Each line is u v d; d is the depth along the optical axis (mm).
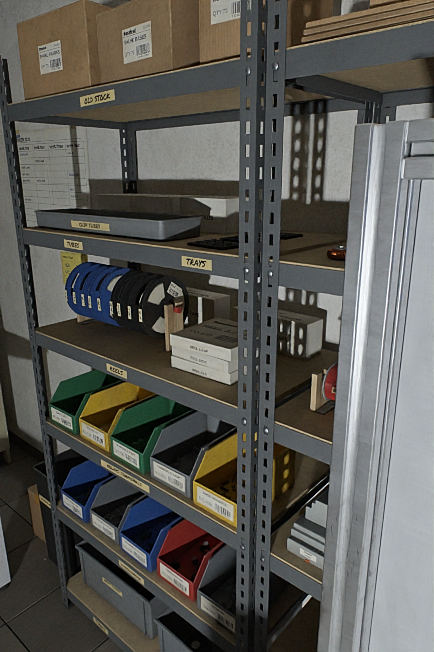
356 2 1136
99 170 1898
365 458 427
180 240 1165
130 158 1733
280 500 1243
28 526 2333
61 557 1817
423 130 336
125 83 1034
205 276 1653
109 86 1068
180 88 939
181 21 988
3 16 2089
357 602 470
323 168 1283
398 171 353
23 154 2231
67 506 1731
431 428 432
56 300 2335
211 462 1256
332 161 1263
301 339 1281
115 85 1055
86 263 1557
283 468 1248
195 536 1552
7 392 2961
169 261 1069
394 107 1112
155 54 1018
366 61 702
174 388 1157
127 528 1555
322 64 745
